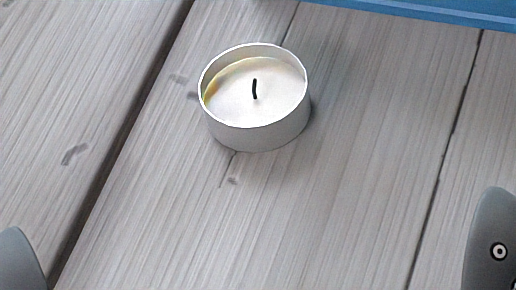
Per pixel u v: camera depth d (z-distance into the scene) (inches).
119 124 16.36
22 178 16.00
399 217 14.70
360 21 16.84
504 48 16.15
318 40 16.72
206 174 15.54
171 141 15.96
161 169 15.69
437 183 14.94
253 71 16.08
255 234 14.85
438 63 16.15
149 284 14.61
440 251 14.32
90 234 15.20
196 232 14.99
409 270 14.22
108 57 17.17
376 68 16.25
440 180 14.96
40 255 15.18
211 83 16.03
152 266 14.77
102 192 15.62
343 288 14.19
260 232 14.85
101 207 15.44
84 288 14.71
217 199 15.26
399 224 14.64
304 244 14.65
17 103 16.86
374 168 15.22
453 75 15.99
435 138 15.38
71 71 17.10
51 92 16.90
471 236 10.17
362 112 15.81
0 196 15.87
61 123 16.51
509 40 16.23
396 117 15.68
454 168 15.04
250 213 15.06
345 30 16.77
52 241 15.29
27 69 17.25
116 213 15.35
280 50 15.93
